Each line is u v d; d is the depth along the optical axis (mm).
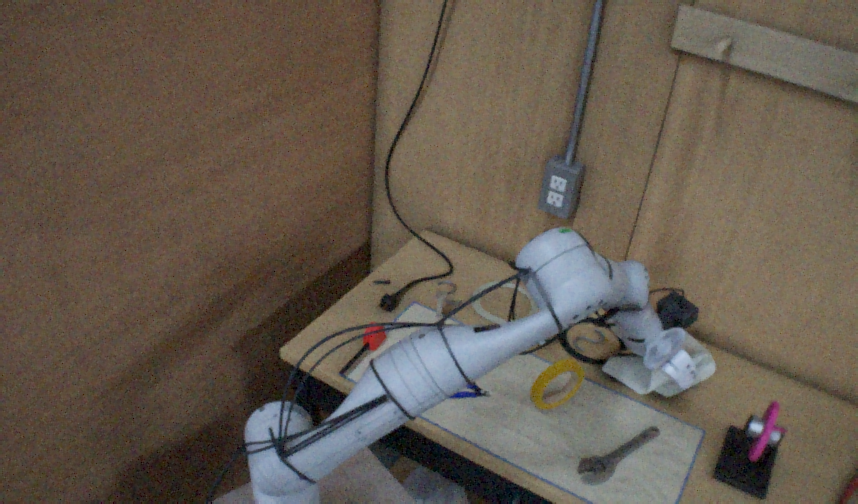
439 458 1296
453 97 1560
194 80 1160
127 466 1363
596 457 1188
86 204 1057
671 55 1250
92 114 1006
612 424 1271
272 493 858
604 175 1446
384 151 1746
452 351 818
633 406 1312
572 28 1332
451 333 831
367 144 1721
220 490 1708
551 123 1457
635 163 1394
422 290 1569
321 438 833
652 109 1321
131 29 1008
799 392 1360
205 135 1232
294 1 1299
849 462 1208
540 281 817
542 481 1161
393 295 1511
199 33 1128
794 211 1252
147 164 1139
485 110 1531
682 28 1198
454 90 1550
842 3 1043
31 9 855
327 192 1646
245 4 1193
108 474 1319
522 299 1564
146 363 1311
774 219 1282
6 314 993
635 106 1337
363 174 1757
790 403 1334
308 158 1531
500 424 1260
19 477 1116
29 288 1015
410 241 1724
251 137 1342
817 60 1093
